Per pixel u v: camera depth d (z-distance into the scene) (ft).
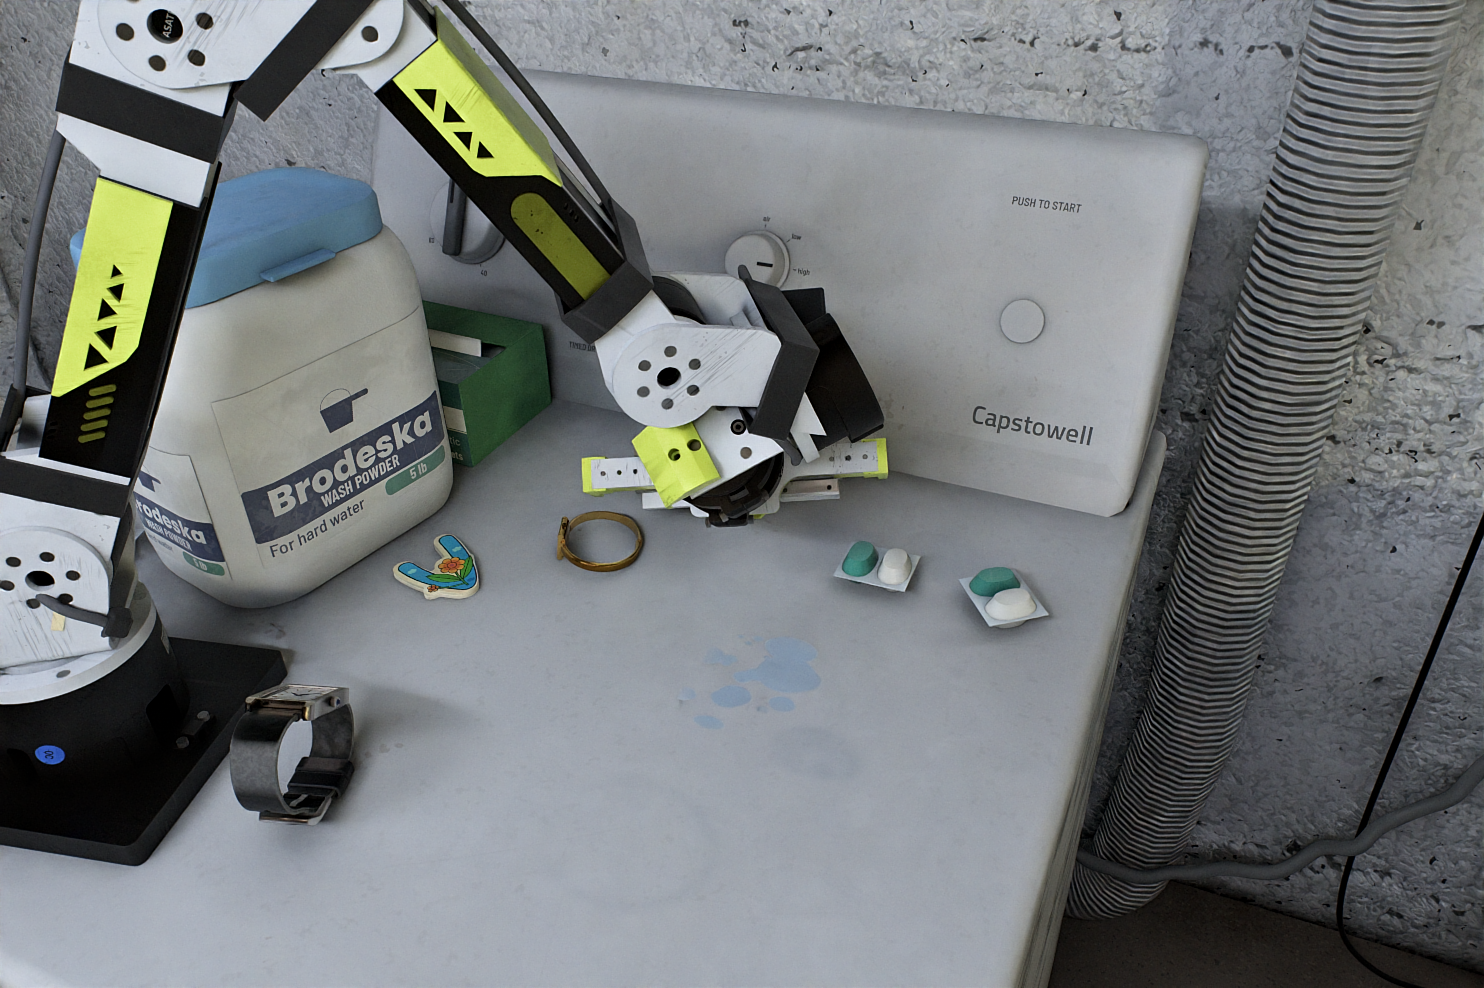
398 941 1.711
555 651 2.239
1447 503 3.912
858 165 2.703
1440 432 3.801
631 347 1.757
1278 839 4.966
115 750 1.907
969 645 2.228
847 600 2.350
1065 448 2.601
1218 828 5.070
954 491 2.671
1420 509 3.965
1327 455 3.988
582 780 1.964
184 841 1.874
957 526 2.556
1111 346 2.537
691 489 1.908
